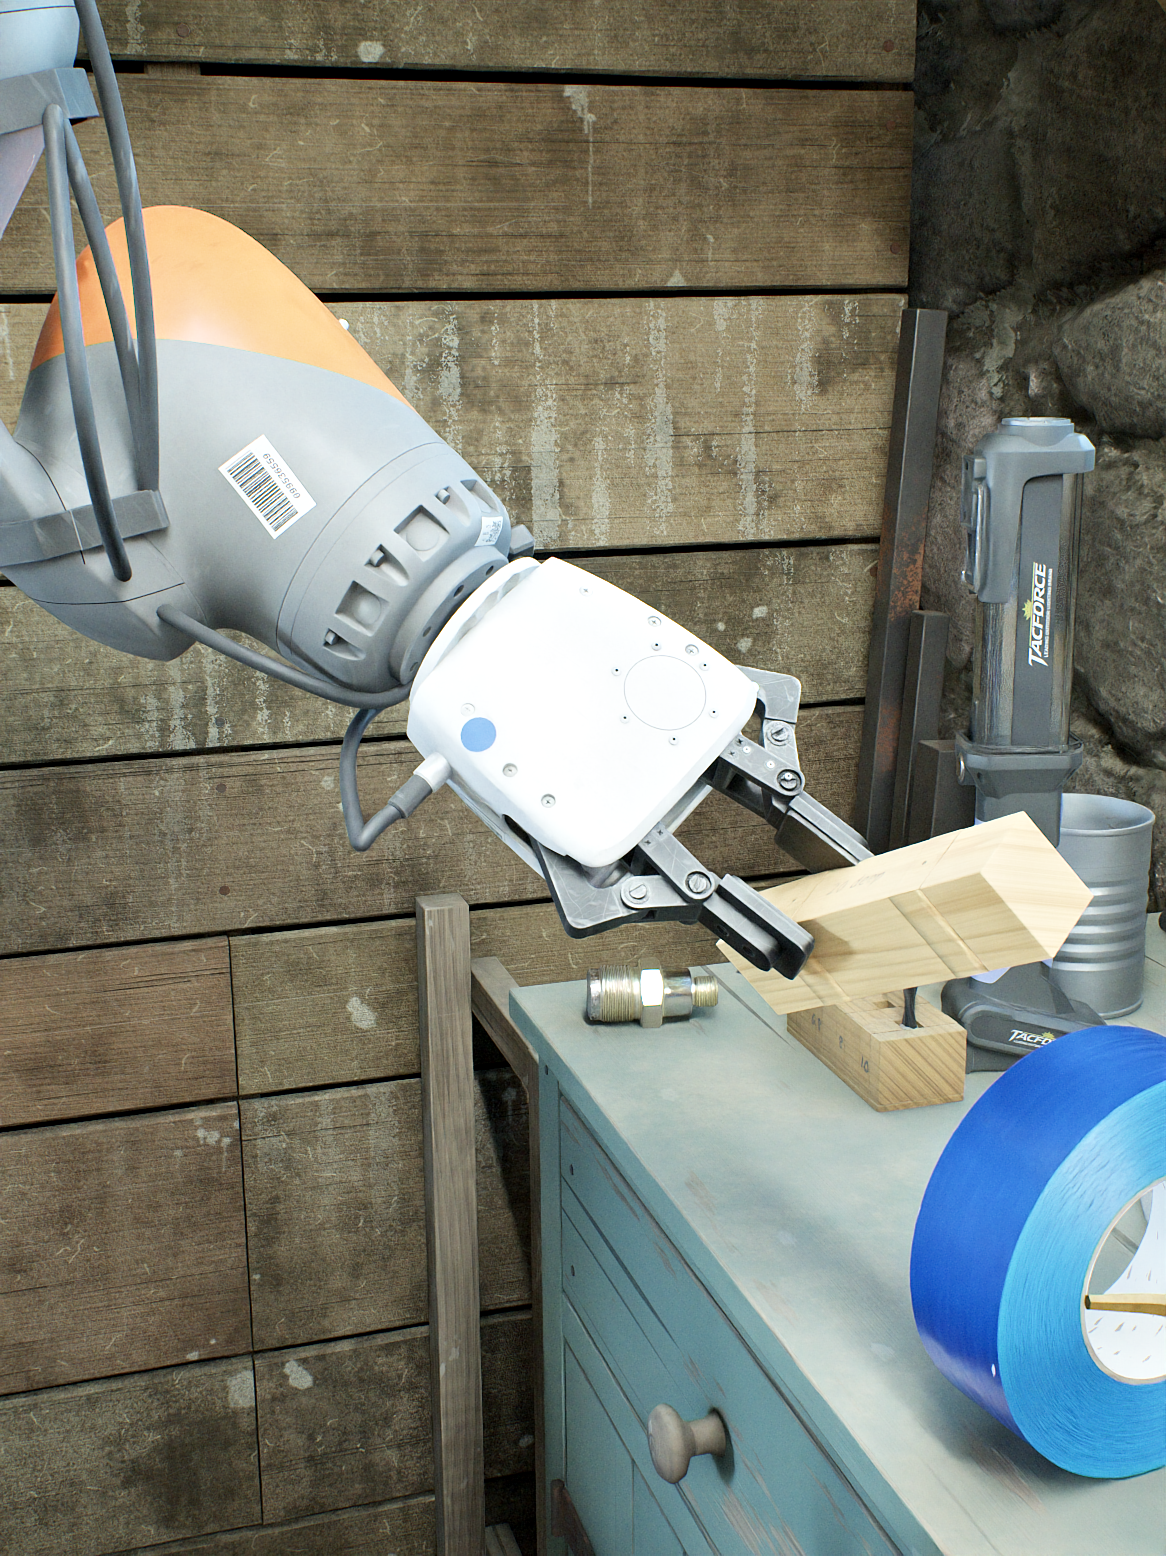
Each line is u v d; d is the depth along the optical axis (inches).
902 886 25.00
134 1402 68.16
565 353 63.80
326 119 59.76
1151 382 54.00
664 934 70.07
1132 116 53.81
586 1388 44.63
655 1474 39.78
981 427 63.65
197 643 62.50
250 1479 70.26
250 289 28.07
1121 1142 25.36
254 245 28.87
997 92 62.52
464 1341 69.16
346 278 61.07
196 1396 68.82
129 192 24.91
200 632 27.74
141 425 26.38
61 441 27.29
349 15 59.36
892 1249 33.35
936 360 63.69
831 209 65.39
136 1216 66.42
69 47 25.78
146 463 26.60
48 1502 68.08
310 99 59.48
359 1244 69.29
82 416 23.95
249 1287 68.80
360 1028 67.42
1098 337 56.20
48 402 27.60
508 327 63.03
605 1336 42.57
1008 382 62.89
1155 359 53.64
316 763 64.62
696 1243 34.12
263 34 58.75
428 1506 72.79
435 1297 68.69
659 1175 36.23
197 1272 67.59
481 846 67.11
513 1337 72.11
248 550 27.39
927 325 63.29
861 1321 31.04
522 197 62.14
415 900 66.15
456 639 27.39
